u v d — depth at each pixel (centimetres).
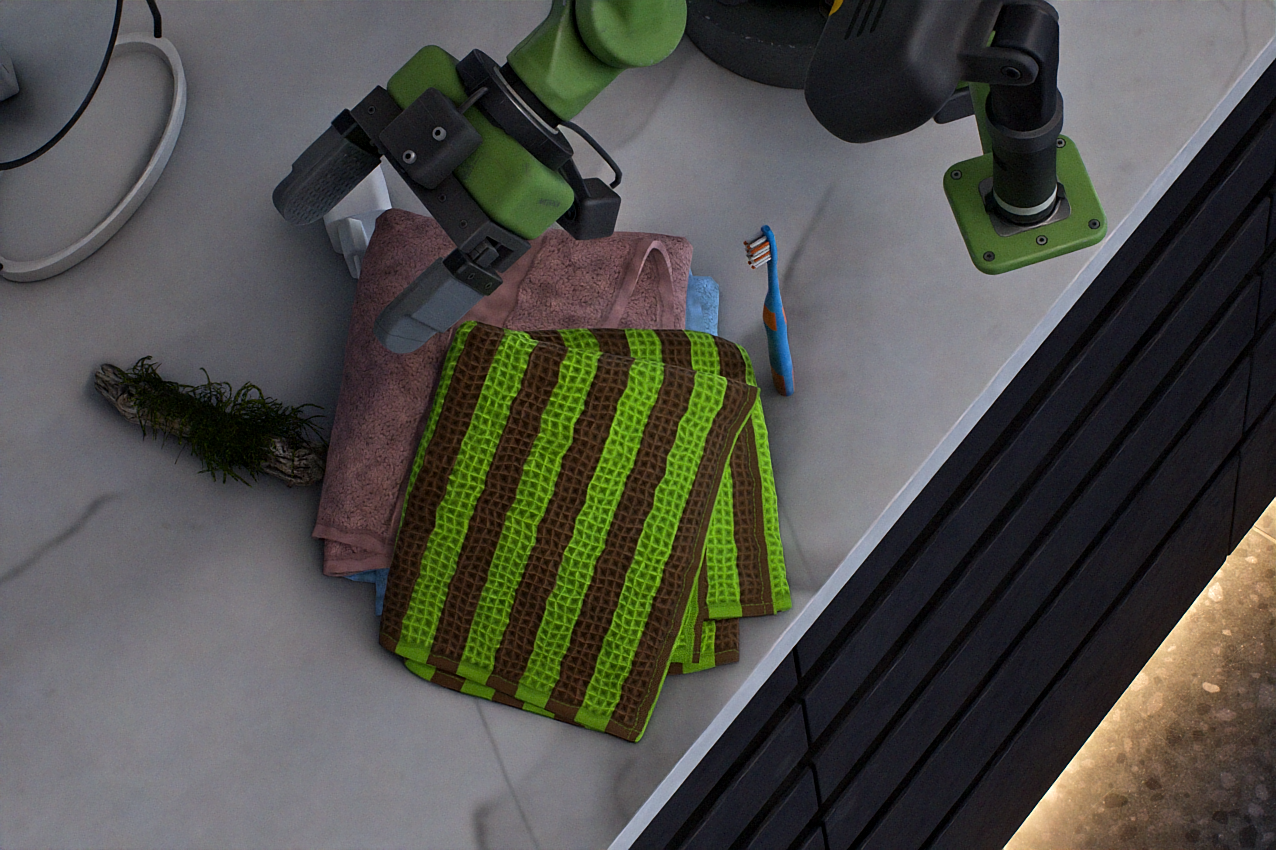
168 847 176.5
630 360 177.9
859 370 185.2
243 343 190.3
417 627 178.3
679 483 177.5
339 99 197.3
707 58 195.9
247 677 180.6
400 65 198.0
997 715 235.4
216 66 199.4
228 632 182.0
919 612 210.2
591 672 177.2
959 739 230.3
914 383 184.5
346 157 161.3
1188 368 226.0
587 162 193.4
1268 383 247.8
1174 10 193.9
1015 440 201.8
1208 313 222.4
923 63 138.6
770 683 188.0
